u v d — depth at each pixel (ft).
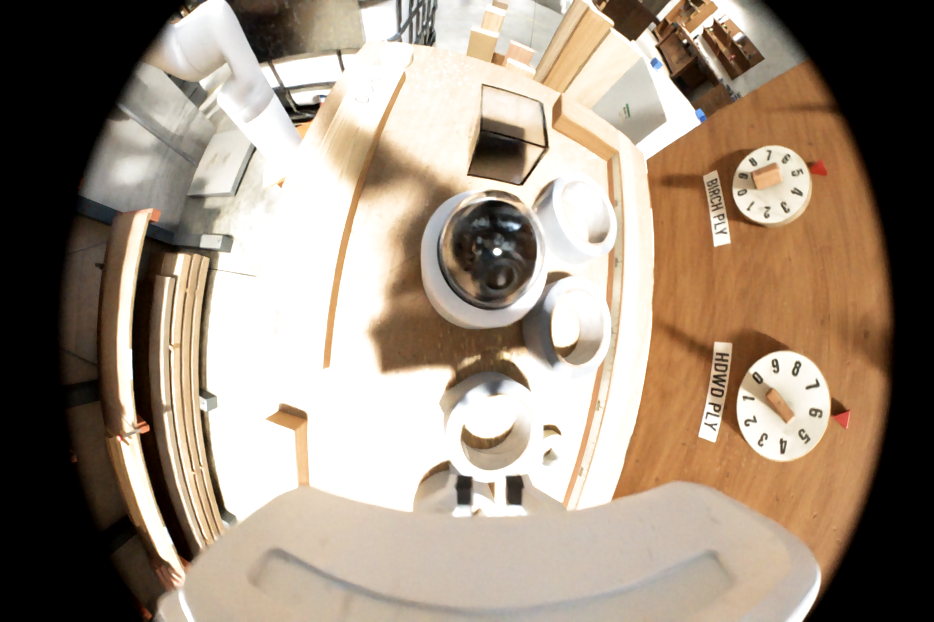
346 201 0.624
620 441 1.028
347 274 0.698
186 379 1.924
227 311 2.670
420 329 0.767
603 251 0.771
